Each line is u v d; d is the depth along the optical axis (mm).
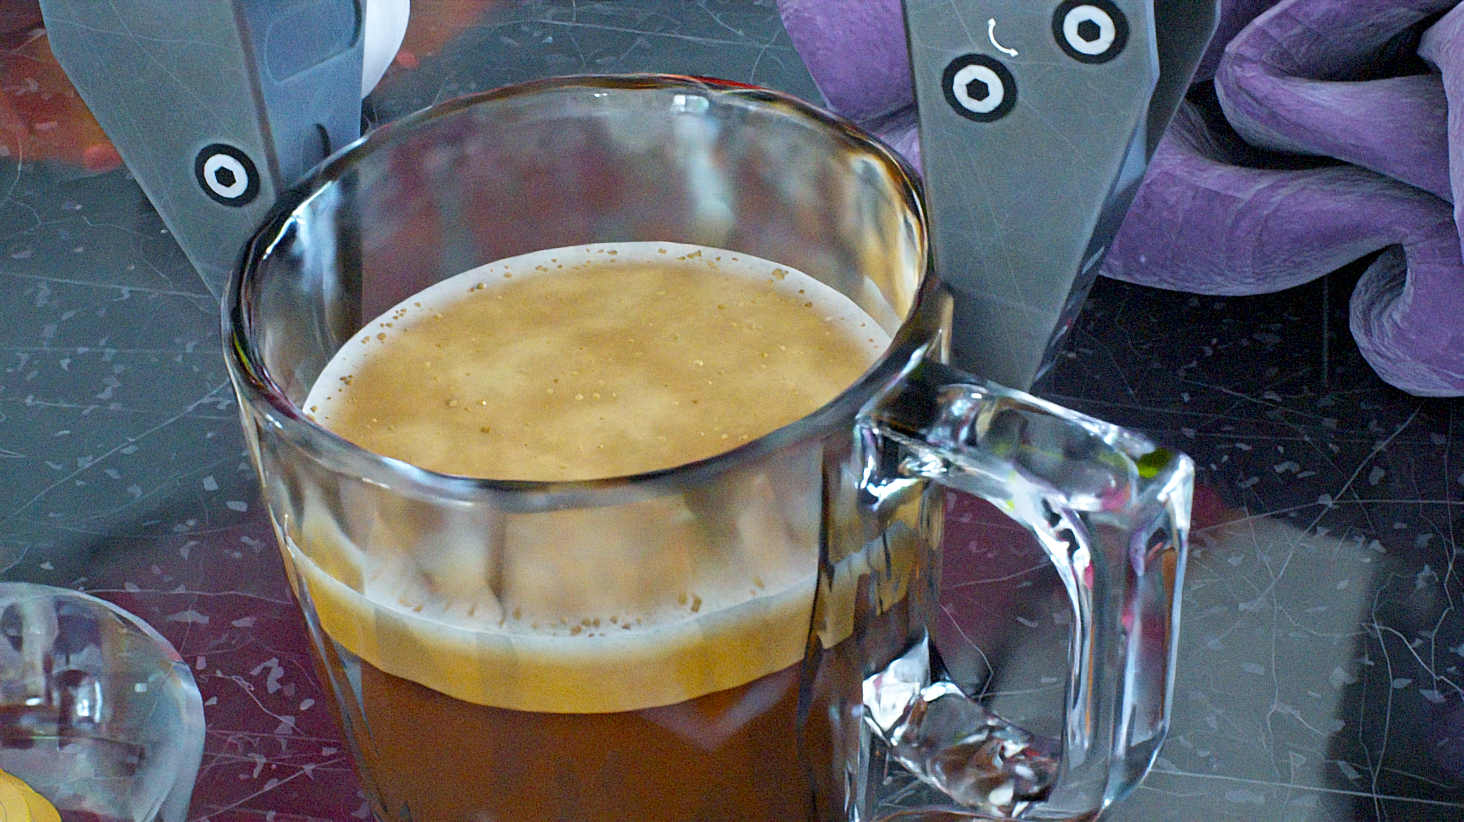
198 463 504
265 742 456
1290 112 489
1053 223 364
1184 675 453
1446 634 455
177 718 461
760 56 581
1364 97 491
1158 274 506
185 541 490
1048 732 447
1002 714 450
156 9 388
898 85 534
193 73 391
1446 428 490
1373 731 442
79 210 559
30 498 500
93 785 451
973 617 465
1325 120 487
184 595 481
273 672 467
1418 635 456
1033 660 458
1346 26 497
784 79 574
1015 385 377
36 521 496
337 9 408
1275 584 466
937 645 462
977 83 358
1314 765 438
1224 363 505
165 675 468
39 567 488
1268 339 509
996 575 472
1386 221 482
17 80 593
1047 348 374
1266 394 499
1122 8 348
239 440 508
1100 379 504
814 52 532
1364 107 488
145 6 388
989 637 462
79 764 455
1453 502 477
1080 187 361
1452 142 463
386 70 586
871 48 531
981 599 468
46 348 530
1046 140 359
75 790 451
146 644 473
